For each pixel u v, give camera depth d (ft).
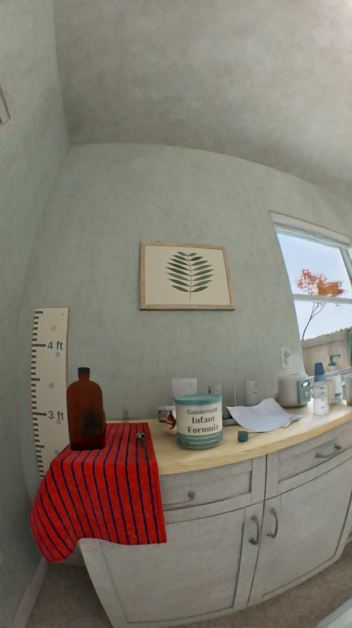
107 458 1.298
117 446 1.574
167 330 3.101
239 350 3.219
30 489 2.113
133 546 1.080
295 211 4.398
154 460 1.290
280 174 4.776
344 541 1.224
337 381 2.137
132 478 1.171
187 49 1.765
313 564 1.124
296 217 4.336
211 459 1.318
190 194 3.858
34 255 3.012
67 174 3.537
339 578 0.831
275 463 1.425
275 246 3.907
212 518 1.230
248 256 3.698
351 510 1.368
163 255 3.345
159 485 1.178
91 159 3.743
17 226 2.452
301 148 3.894
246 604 0.876
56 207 3.297
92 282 3.079
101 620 0.721
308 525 1.301
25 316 2.767
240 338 3.270
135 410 2.750
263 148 4.157
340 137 3.136
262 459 1.419
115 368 2.844
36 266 2.976
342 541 1.224
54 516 0.905
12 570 0.854
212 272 3.422
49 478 1.043
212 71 2.244
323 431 1.510
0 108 1.144
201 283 3.336
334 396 2.114
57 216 3.254
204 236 3.631
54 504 0.955
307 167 4.496
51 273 2.996
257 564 1.103
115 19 0.975
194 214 3.729
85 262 3.136
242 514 1.267
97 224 3.338
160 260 3.313
